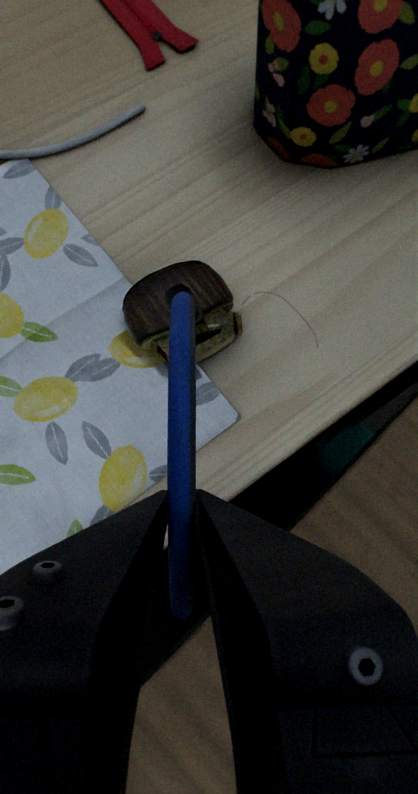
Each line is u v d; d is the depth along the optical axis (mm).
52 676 64
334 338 289
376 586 79
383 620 70
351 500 310
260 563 89
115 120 314
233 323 276
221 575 104
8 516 254
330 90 263
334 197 313
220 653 110
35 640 66
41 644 66
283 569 87
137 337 266
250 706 97
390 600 74
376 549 303
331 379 282
